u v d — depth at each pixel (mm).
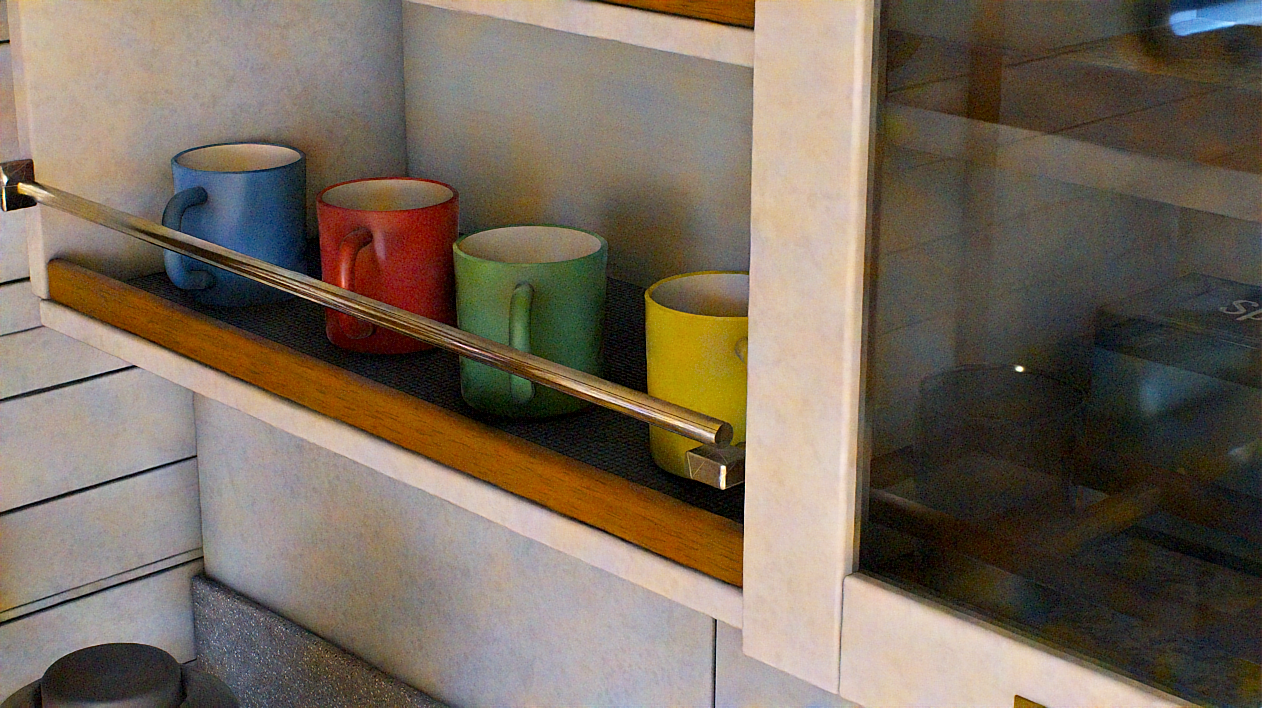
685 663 1456
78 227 1369
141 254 1405
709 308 1110
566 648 1546
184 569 1885
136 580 1855
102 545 1821
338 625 1758
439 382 1214
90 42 1345
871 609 871
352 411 1146
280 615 1820
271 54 1440
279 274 1135
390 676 1706
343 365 1241
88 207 1265
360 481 1691
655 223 1367
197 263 1331
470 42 1460
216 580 1885
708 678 1442
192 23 1392
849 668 888
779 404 884
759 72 853
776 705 1399
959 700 847
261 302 1335
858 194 833
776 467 893
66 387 1762
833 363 858
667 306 1096
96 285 1316
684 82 1321
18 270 1707
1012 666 824
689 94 1320
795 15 833
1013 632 829
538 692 1582
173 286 1388
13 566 1766
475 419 1158
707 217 1332
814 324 860
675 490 1063
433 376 1224
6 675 1785
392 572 1686
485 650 1618
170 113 1396
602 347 1166
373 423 1134
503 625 1595
